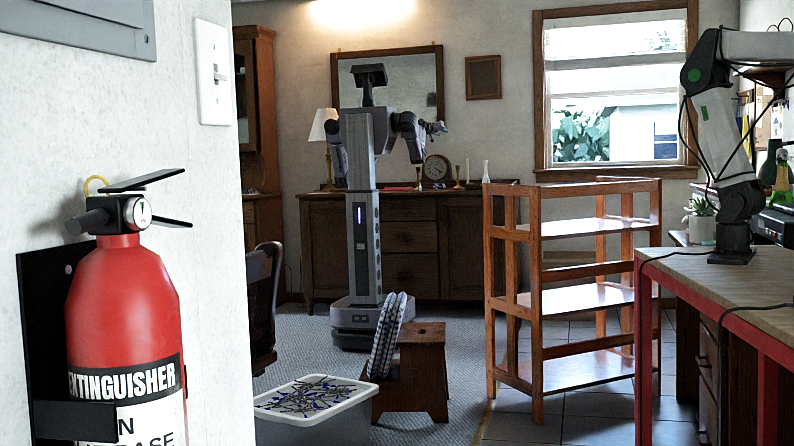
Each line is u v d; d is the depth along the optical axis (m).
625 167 4.829
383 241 4.839
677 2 4.673
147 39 0.682
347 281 4.933
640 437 1.496
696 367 3.083
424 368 2.935
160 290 0.552
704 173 4.751
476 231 4.680
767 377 1.611
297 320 4.933
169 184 0.727
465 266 4.721
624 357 3.324
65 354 0.573
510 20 4.957
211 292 0.807
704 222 2.620
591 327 4.458
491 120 5.057
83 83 0.603
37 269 0.545
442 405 2.944
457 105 5.105
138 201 0.550
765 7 3.956
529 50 4.946
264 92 5.234
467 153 5.122
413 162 4.362
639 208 4.873
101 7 0.610
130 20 0.649
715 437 2.075
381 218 4.826
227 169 0.846
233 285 0.858
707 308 1.154
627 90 4.859
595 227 3.060
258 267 2.199
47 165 0.562
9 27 0.518
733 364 1.954
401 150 5.238
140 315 0.534
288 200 5.494
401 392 2.952
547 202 5.019
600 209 3.413
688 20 4.667
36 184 0.550
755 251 1.492
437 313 4.996
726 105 1.422
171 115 0.732
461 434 2.831
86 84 0.607
